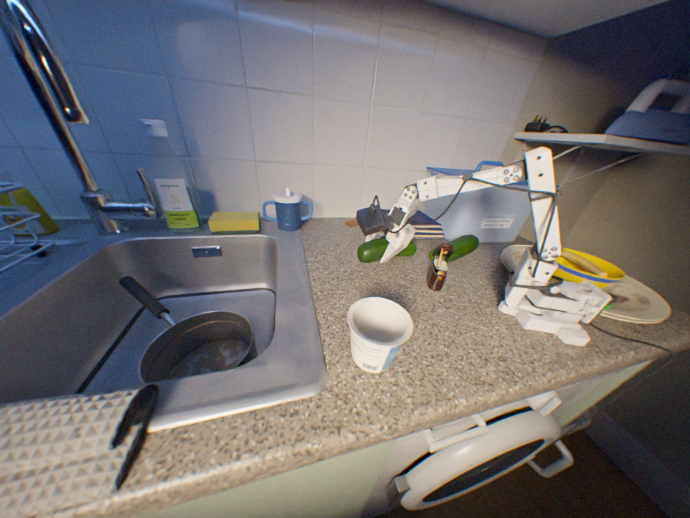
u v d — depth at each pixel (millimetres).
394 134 621
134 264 482
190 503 233
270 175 595
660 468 833
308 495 330
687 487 784
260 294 591
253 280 593
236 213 550
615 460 954
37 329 306
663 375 825
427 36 522
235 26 436
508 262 471
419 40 522
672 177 777
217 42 441
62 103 276
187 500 177
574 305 312
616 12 458
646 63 709
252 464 179
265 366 246
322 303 349
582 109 738
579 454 971
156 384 219
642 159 840
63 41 392
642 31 651
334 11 461
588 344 322
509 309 361
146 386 194
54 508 145
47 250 412
